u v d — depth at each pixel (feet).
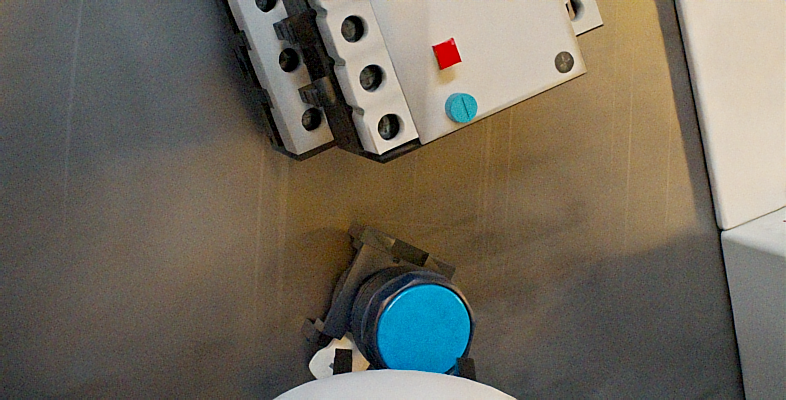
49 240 0.936
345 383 0.734
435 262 1.018
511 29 0.753
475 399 0.725
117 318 0.965
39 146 0.922
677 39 1.120
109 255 0.956
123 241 0.958
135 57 0.940
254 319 1.008
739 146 1.141
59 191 0.933
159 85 0.950
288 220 1.007
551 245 1.102
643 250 1.140
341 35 0.714
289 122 0.822
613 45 1.095
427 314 0.911
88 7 0.920
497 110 0.758
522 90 0.762
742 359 1.191
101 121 0.938
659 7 1.107
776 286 1.089
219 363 1.003
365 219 1.031
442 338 0.918
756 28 1.129
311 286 1.023
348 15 0.714
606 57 1.094
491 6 0.746
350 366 0.828
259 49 0.806
